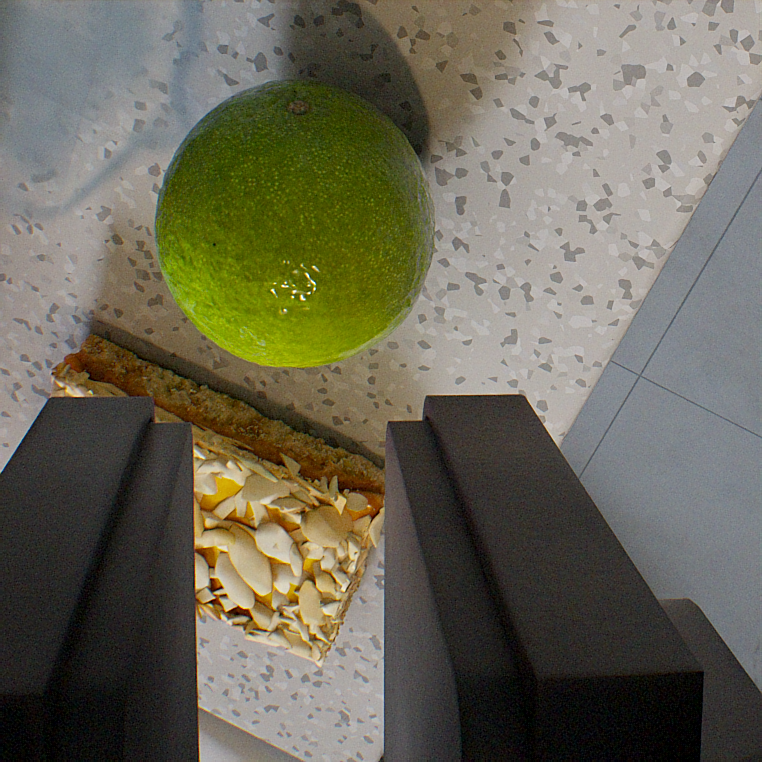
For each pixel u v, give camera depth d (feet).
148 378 1.089
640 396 4.583
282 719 1.277
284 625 1.143
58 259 1.086
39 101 1.019
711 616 4.948
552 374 1.030
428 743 0.186
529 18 0.908
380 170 0.865
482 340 1.030
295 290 0.844
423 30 0.928
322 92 0.885
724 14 0.879
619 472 4.742
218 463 1.067
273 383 1.093
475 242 0.994
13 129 1.035
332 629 1.135
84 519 0.187
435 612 0.177
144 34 0.973
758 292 4.314
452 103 0.948
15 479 0.202
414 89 0.949
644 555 4.885
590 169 0.948
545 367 1.029
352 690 1.236
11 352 1.143
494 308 1.015
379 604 1.178
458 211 0.985
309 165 0.842
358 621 1.194
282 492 1.069
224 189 0.840
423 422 0.260
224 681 1.271
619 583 0.173
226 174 0.842
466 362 1.042
